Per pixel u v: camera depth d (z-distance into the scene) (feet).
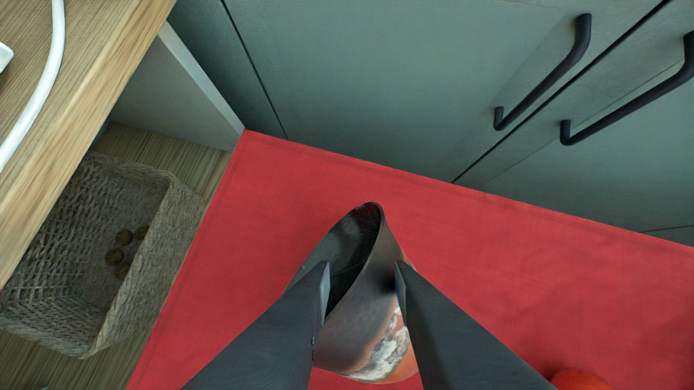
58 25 0.719
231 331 0.827
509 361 0.246
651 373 0.739
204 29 1.211
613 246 0.839
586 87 0.933
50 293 1.659
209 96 1.301
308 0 0.922
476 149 1.488
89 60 0.705
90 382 1.649
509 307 0.805
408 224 0.894
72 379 1.660
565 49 0.830
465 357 0.253
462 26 0.852
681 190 1.312
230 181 0.975
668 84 0.718
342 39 1.037
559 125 1.138
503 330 0.788
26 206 0.635
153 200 1.964
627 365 0.747
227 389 0.225
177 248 1.739
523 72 0.947
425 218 0.897
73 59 0.709
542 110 1.087
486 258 0.849
